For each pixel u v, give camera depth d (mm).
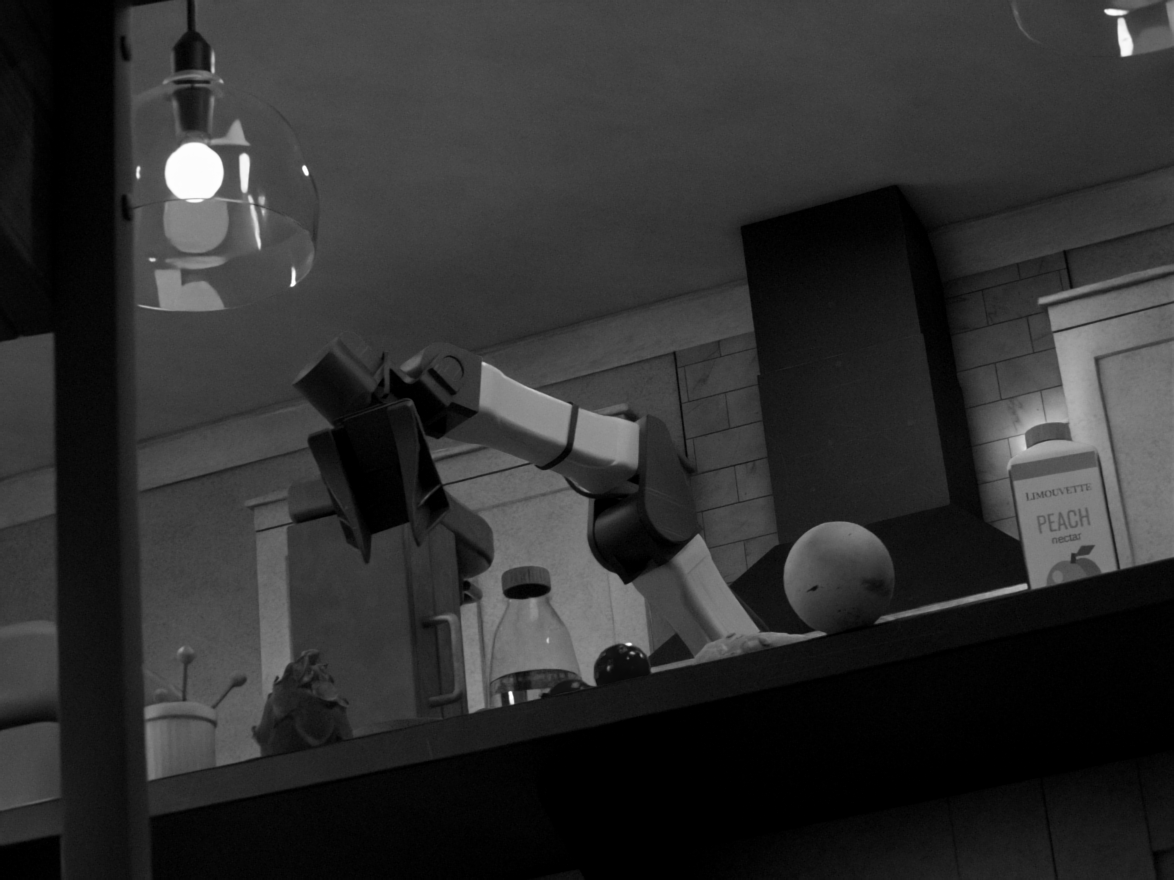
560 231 4635
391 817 1809
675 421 4918
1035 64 4247
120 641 772
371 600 2346
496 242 4649
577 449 2279
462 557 2542
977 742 1783
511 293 4848
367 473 2079
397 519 2090
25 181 809
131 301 840
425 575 2380
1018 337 4698
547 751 1690
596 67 4121
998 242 4760
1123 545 4119
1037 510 1905
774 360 4560
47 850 1811
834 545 1602
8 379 4964
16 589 5380
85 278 825
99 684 767
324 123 4194
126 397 817
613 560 2321
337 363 2136
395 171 4368
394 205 4479
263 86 4065
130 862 744
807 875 1931
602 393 5001
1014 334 4703
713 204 4599
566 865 1996
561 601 4483
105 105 851
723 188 4546
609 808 1845
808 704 1651
